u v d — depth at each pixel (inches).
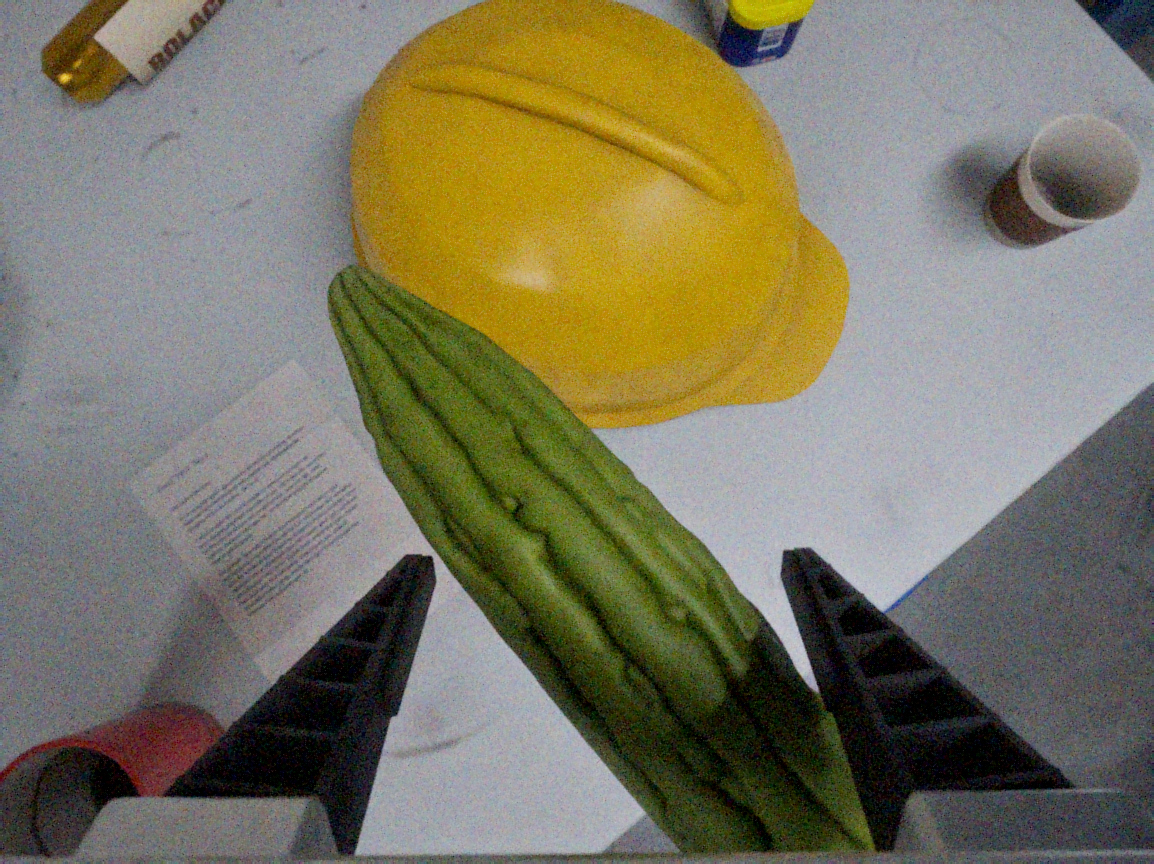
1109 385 18.75
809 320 17.87
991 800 3.27
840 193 19.36
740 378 17.59
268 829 3.26
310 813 3.34
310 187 19.29
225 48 19.77
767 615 17.98
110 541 18.11
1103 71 19.84
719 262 13.63
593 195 12.82
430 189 13.44
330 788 3.59
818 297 17.94
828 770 4.74
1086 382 18.76
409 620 4.85
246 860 2.53
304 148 19.43
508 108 12.95
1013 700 45.79
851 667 4.21
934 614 46.42
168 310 18.86
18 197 19.21
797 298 17.93
